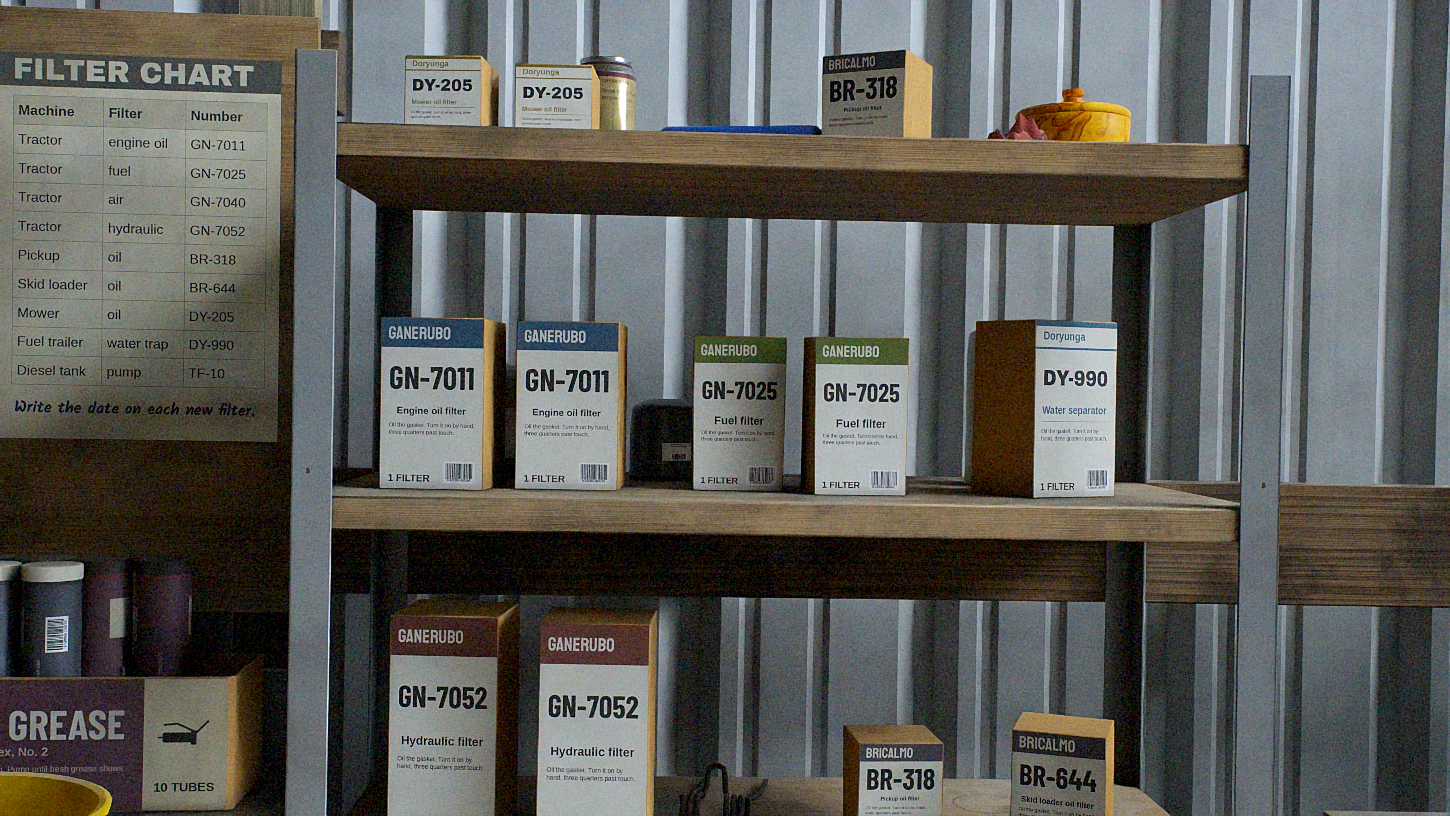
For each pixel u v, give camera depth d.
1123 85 1.949
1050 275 1.949
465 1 1.942
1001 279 1.949
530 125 1.454
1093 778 1.430
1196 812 1.968
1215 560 1.761
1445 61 1.969
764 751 1.942
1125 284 1.738
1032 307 1.948
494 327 1.439
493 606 1.511
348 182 1.474
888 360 1.426
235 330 1.694
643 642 1.408
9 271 1.682
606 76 1.583
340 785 1.920
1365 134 1.964
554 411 1.428
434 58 1.429
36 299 1.684
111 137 1.685
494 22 1.912
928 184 1.410
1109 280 1.952
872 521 1.333
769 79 1.930
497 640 1.441
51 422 1.687
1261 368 1.343
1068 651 1.957
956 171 1.332
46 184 1.683
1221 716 1.973
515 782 1.535
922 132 1.481
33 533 1.688
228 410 1.695
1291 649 1.976
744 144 1.322
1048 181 1.378
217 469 1.696
